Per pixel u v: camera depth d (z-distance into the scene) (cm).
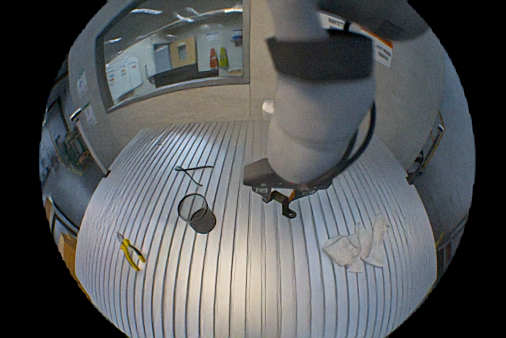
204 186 46.3
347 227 34.4
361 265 23.7
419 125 74.5
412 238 22.5
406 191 40.4
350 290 18.9
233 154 59.0
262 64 67.2
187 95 79.4
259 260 29.2
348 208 39.1
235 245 33.1
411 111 68.0
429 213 78.2
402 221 30.0
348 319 11.4
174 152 60.1
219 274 25.8
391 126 85.2
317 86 5.5
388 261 21.3
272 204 41.8
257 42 57.7
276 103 9.1
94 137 94.6
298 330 12.8
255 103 85.1
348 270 23.7
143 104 79.4
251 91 79.4
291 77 5.9
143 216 35.1
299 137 8.7
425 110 59.2
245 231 35.3
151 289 17.4
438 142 82.5
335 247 29.2
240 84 76.2
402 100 64.7
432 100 45.6
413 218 28.7
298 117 7.6
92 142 100.1
